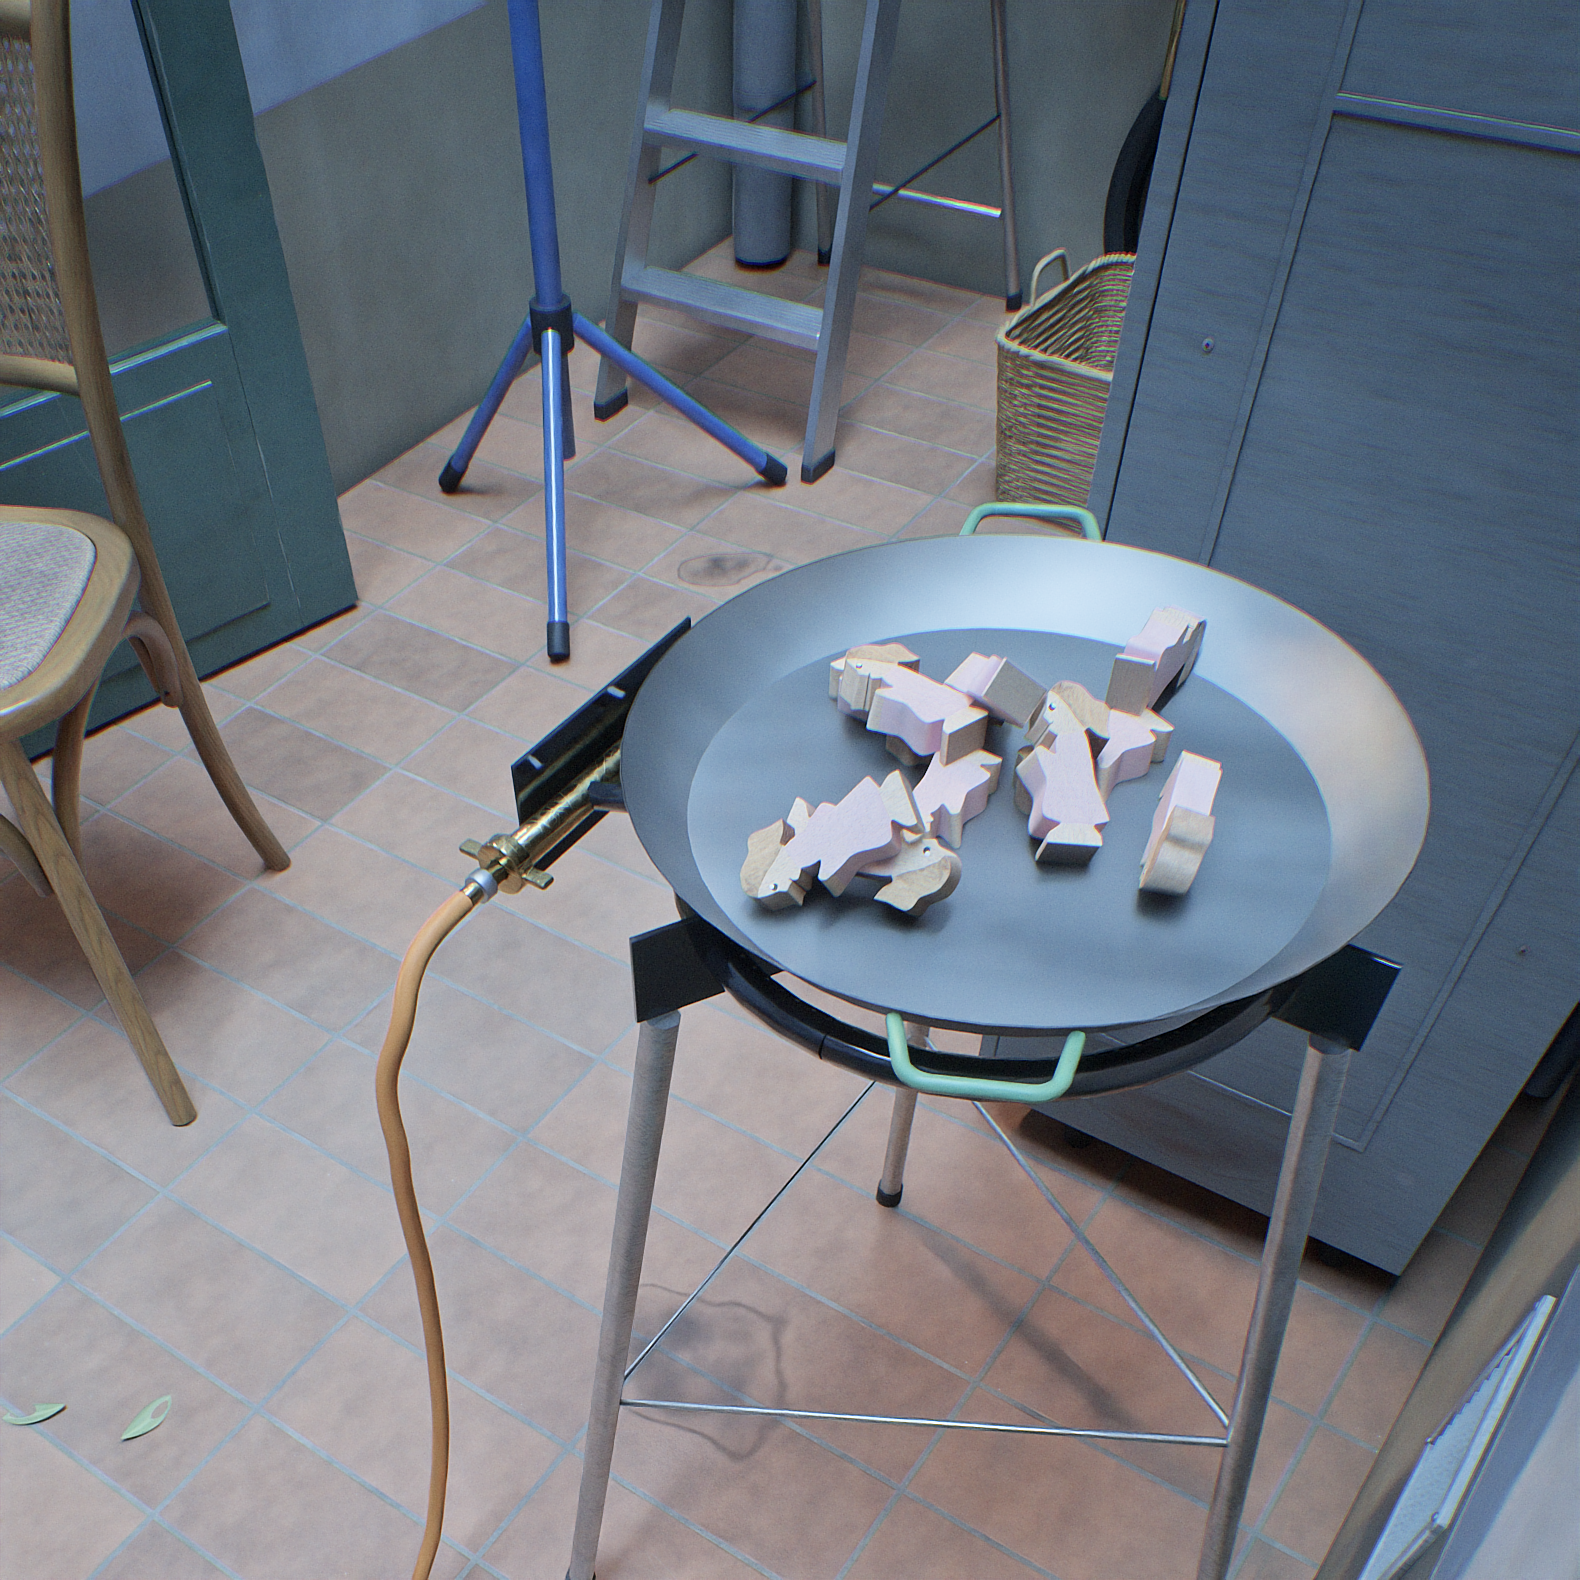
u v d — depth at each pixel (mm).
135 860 1943
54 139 1287
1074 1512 1351
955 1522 1352
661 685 812
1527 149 787
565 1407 1441
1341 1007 747
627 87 2534
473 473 2465
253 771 2038
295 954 1826
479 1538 1367
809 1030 739
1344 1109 1297
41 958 1845
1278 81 829
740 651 849
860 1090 1653
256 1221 1591
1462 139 800
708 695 836
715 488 2398
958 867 727
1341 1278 1480
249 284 1860
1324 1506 1342
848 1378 1443
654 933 753
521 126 1899
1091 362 2367
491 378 2594
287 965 1815
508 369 2181
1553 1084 1530
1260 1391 985
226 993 1793
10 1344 1517
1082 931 732
